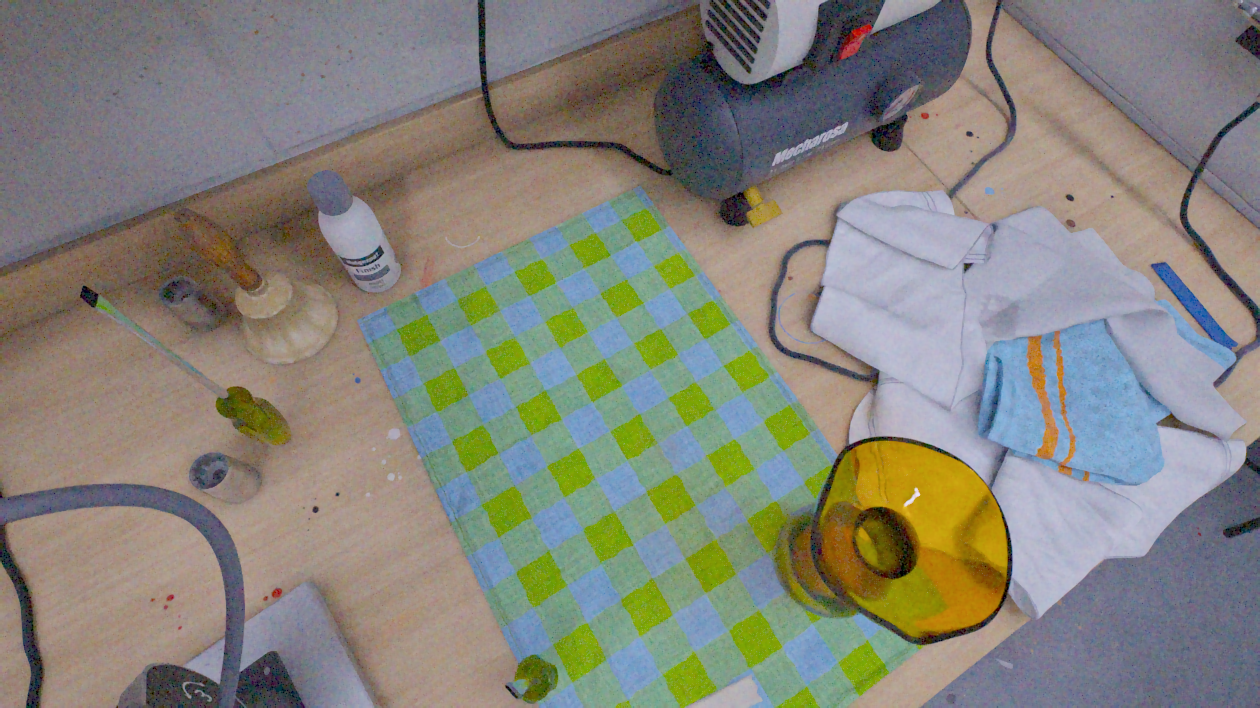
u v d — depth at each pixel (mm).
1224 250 639
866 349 552
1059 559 478
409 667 451
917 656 469
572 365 552
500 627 463
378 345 551
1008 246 585
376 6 492
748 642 466
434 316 565
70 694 434
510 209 619
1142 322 541
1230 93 622
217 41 453
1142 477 494
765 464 523
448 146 632
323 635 442
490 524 493
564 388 542
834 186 650
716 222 624
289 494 497
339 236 493
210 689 331
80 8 395
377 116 578
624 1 618
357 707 425
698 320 576
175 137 494
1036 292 575
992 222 634
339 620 461
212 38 452
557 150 653
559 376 547
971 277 598
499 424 527
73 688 436
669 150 575
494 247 600
